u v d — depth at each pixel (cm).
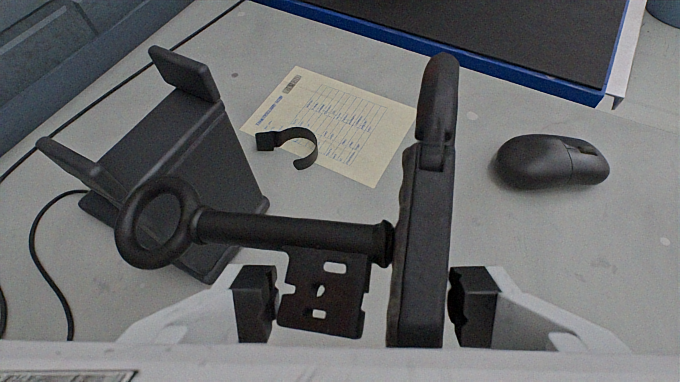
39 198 38.6
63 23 43.9
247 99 44.9
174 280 33.4
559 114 41.8
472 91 44.1
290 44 50.0
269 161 39.9
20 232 36.5
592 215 35.1
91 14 46.3
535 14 51.3
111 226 34.7
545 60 46.4
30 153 41.4
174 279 33.4
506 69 47.0
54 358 6.0
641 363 5.7
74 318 31.9
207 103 23.5
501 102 43.1
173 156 21.8
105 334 31.1
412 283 8.4
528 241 34.0
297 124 42.5
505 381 5.3
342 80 46.0
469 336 9.7
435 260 8.5
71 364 5.9
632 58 50.9
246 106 44.3
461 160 39.0
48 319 32.0
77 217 37.2
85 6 45.3
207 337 9.1
